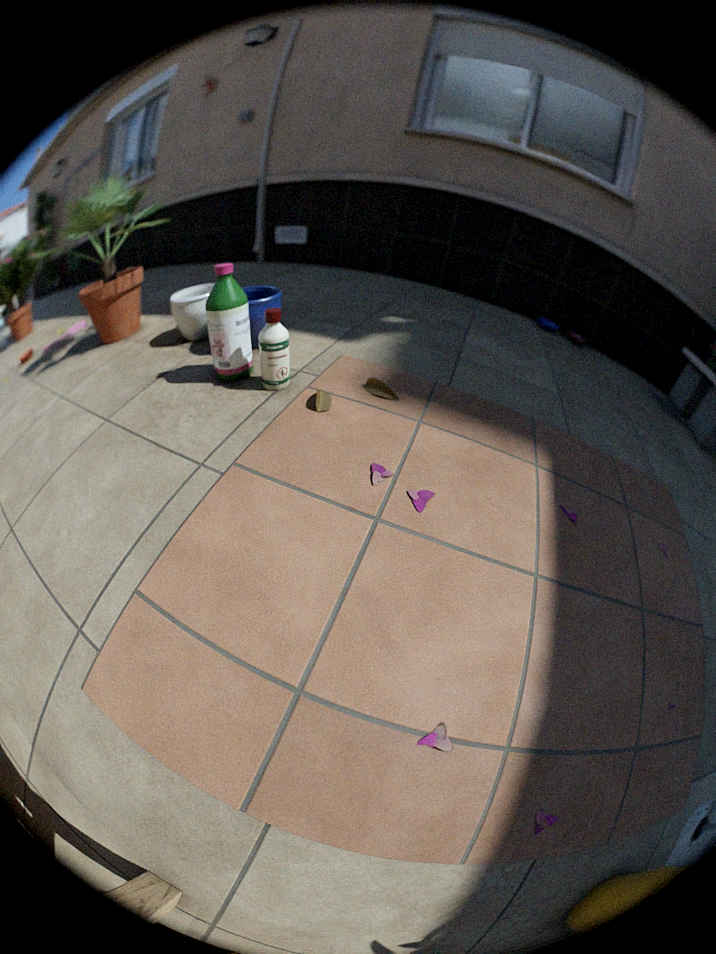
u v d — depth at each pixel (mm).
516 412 682
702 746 177
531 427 653
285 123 785
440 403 649
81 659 222
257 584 349
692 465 770
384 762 236
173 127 652
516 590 389
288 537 397
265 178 1095
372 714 272
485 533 445
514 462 561
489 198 966
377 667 307
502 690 299
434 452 543
